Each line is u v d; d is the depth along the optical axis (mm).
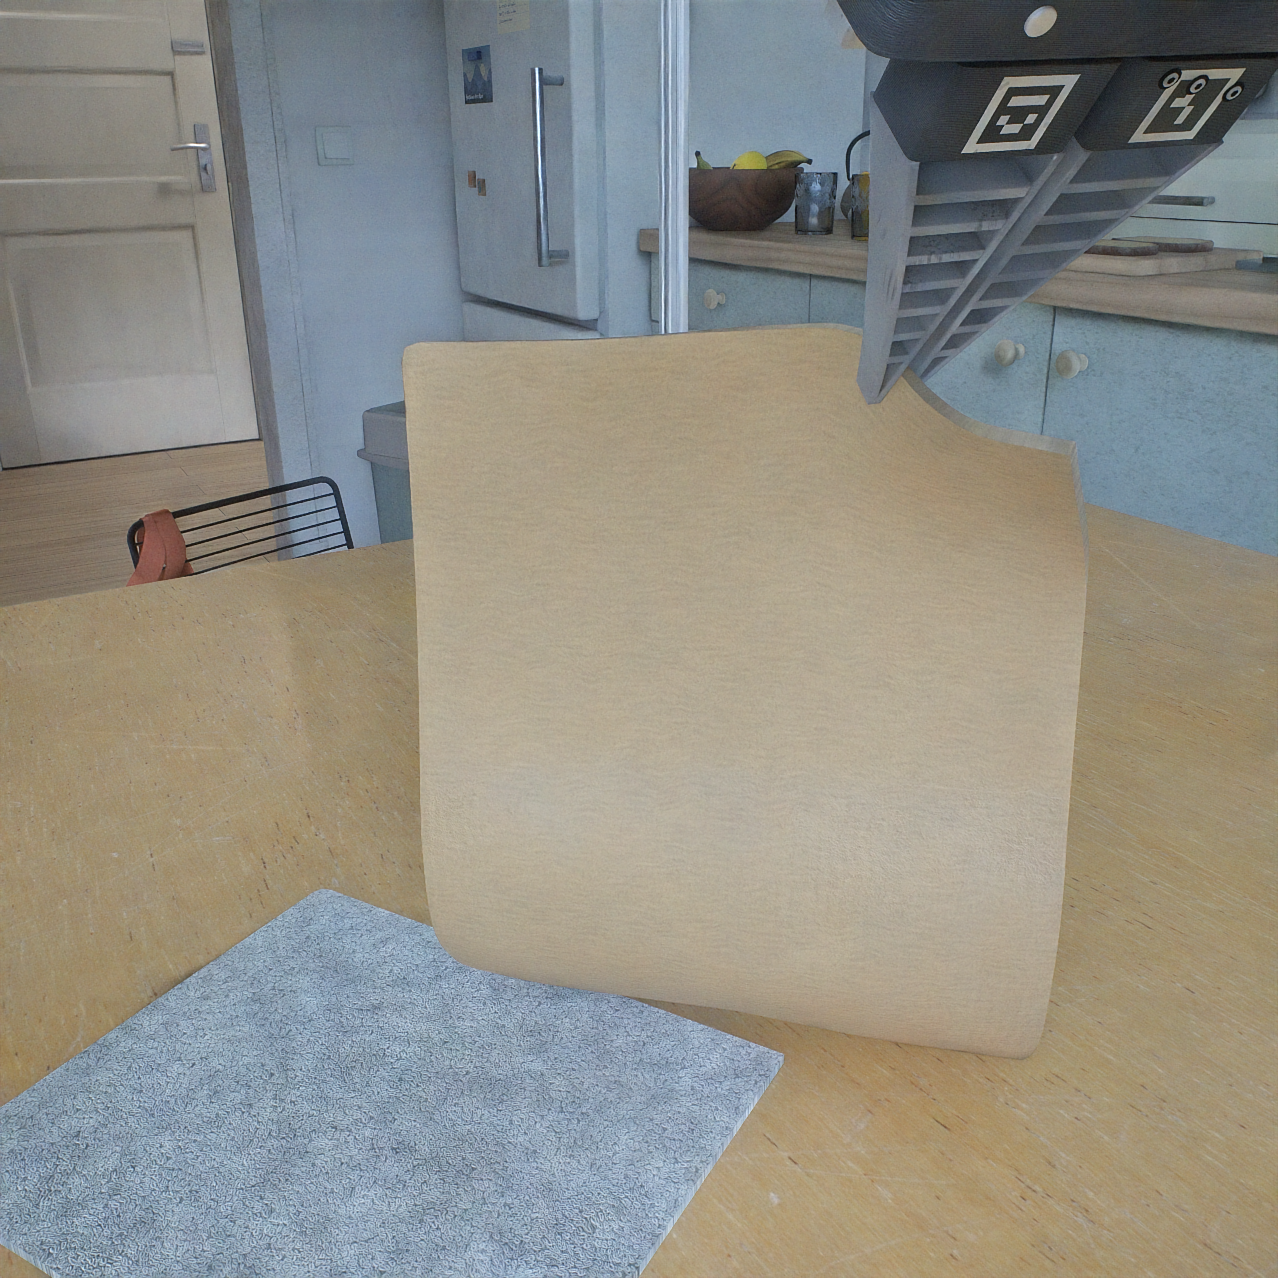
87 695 803
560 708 405
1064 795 379
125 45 4139
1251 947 541
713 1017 502
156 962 539
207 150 4356
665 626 395
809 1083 466
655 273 2343
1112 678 811
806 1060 478
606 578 393
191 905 580
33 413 4357
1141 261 1430
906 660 383
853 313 1869
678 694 399
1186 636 878
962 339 325
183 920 569
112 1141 437
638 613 395
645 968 427
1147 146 267
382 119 2777
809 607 386
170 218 4373
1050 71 236
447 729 413
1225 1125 444
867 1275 387
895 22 206
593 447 379
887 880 395
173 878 601
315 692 804
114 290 4362
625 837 408
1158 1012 502
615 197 2318
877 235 286
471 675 408
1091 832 632
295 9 2619
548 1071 467
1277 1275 385
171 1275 385
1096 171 276
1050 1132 442
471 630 404
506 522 392
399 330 2949
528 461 384
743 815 401
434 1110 449
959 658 378
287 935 550
